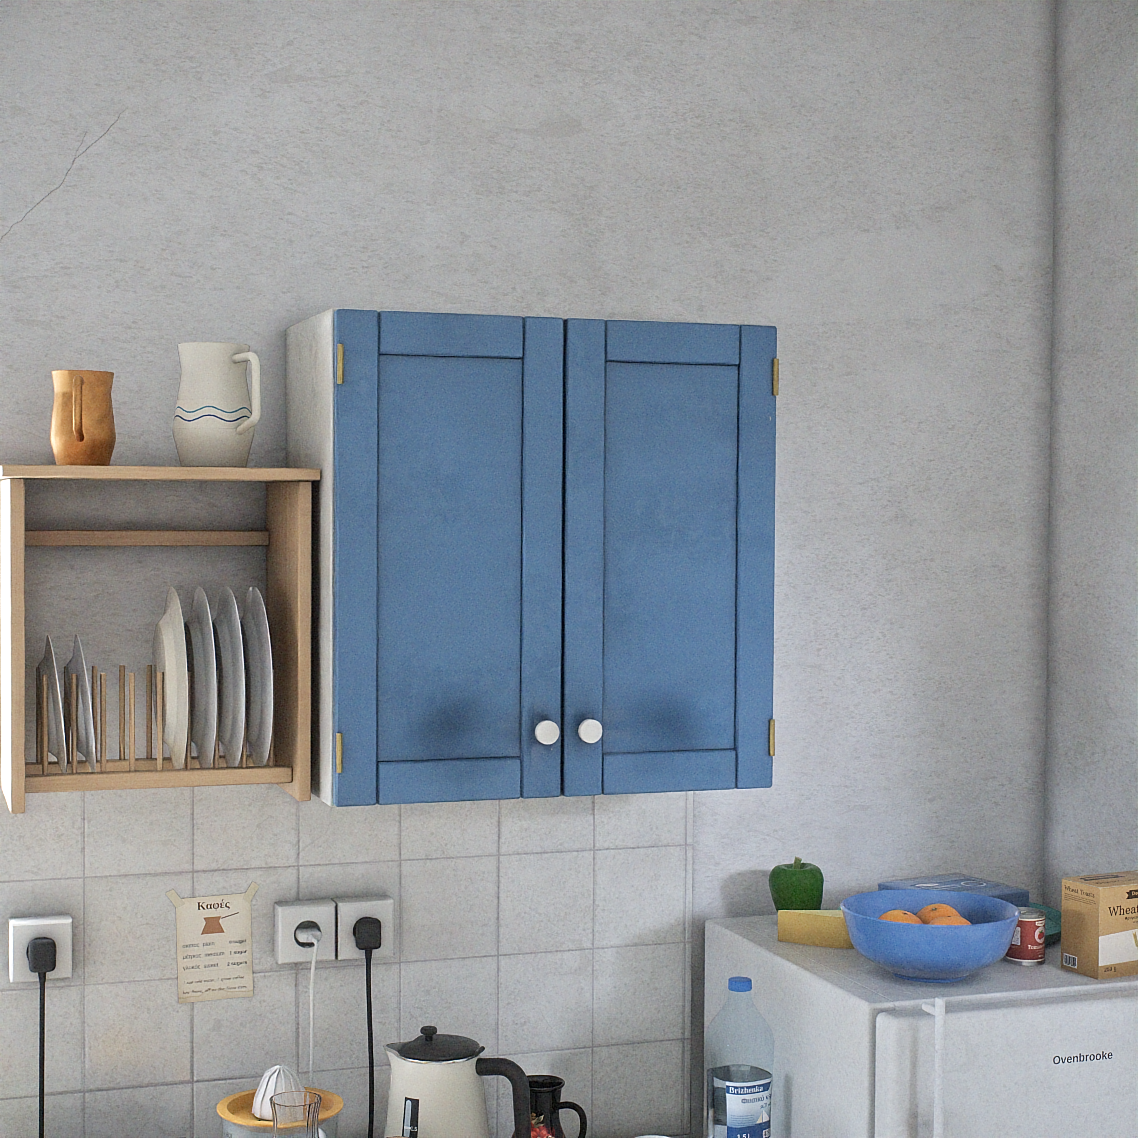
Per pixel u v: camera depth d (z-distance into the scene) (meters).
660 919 2.990
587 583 2.593
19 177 2.658
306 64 2.779
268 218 2.769
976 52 3.127
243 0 2.748
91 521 2.704
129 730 2.527
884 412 3.095
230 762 2.610
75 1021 2.711
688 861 3.002
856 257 3.070
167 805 2.742
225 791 2.768
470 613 2.549
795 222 3.034
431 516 2.528
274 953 2.793
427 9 2.834
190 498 2.747
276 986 2.801
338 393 2.476
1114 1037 2.524
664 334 2.616
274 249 2.773
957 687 3.154
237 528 2.770
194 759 2.665
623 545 2.615
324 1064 2.827
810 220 3.042
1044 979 2.616
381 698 2.514
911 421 3.111
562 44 2.902
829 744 3.083
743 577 2.666
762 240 3.017
